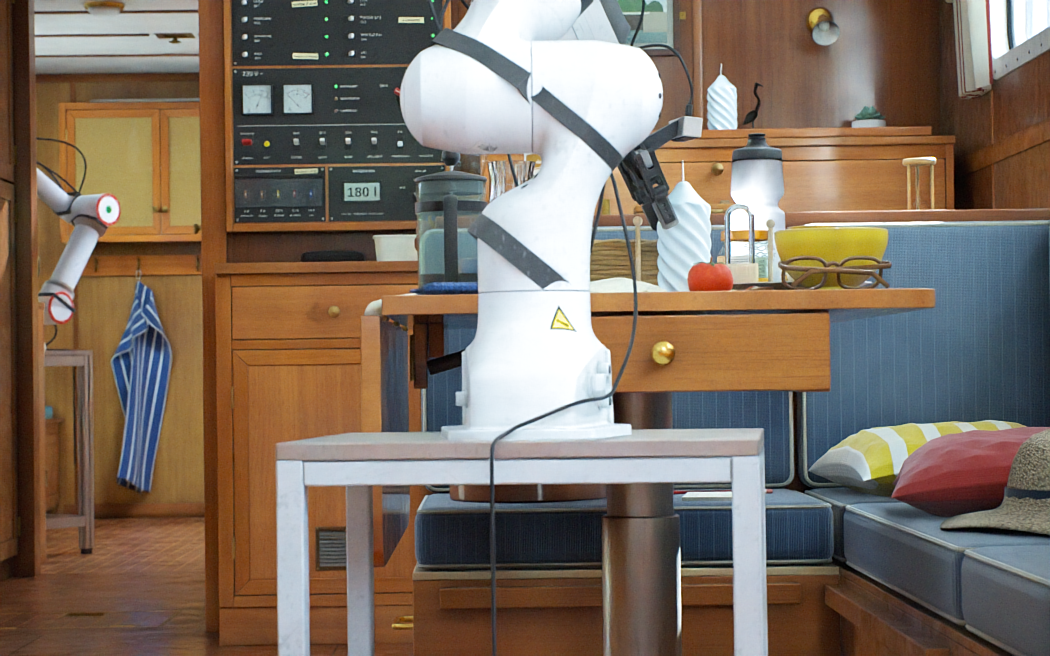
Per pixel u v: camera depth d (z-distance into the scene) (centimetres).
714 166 563.4
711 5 609.1
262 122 600.3
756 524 218.1
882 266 277.2
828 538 359.9
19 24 787.7
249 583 572.8
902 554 305.3
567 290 235.4
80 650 568.6
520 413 226.1
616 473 219.7
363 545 257.5
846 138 565.5
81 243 877.4
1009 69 526.1
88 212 881.6
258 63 600.5
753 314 270.9
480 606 355.8
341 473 222.6
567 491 365.2
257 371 574.1
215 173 606.4
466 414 241.0
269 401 574.0
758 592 218.0
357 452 222.3
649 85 235.9
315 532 573.4
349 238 607.4
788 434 398.4
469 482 221.2
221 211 606.2
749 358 270.7
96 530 1017.3
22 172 786.9
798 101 608.9
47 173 1106.9
